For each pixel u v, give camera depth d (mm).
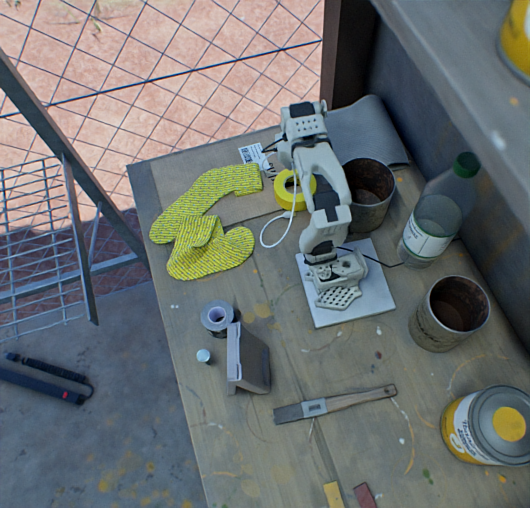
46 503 1398
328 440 657
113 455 1463
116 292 1651
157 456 1465
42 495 1407
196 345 715
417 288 766
